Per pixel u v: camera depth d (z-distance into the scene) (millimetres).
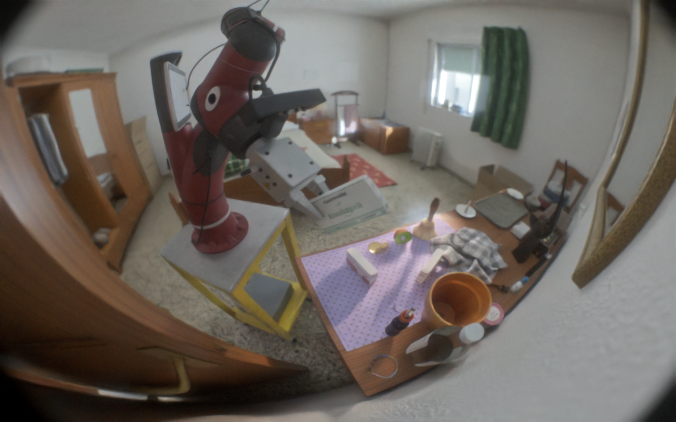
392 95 3217
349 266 552
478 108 1766
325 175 1669
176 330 135
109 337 69
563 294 154
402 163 2926
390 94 3253
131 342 89
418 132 2679
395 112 3335
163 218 1826
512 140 1553
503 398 52
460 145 2353
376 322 408
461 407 73
